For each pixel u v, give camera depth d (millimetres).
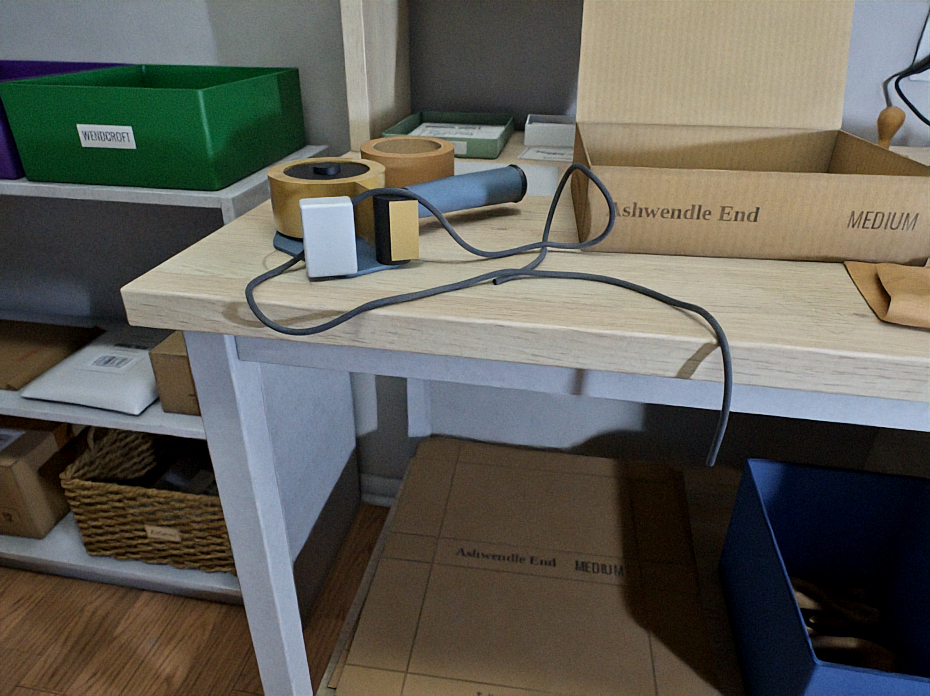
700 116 691
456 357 483
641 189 515
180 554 1257
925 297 418
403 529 1073
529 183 751
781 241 523
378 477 1536
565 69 1046
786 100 681
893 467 1118
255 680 1146
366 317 440
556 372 474
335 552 1390
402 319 436
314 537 1254
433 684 829
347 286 474
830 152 689
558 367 472
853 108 999
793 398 450
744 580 945
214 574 1258
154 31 1136
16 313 1430
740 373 410
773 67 678
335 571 1368
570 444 1396
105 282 1370
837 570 1059
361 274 493
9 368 1190
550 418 1373
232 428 545
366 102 868
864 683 684
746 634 915
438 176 676
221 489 583
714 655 955
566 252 544
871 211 504
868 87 982
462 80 1082
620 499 1144
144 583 1312
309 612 1265
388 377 1398
